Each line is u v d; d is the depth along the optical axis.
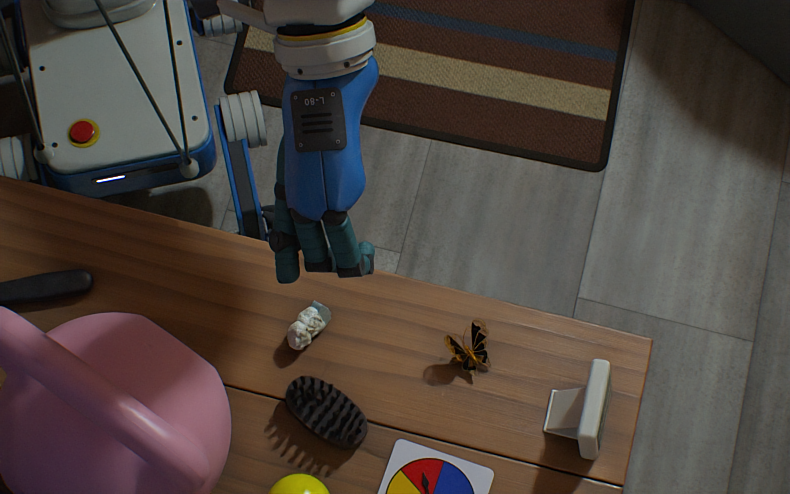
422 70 2.450
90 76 2.048
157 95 2.043
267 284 1.413
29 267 1.407
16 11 2.168
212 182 2.366
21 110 2.394
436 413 1.377
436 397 1.383
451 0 2.500
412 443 1.364
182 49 2.070
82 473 1.165
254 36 2.457
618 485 1.365
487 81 2.449
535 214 2.375
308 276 1.418
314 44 0.861
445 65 2.456
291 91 0.888
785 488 2.238
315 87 0.881
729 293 2.344
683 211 2.389
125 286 1.406
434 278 2.328
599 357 1.404
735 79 2.479
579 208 2.382
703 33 2.507
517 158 2.407
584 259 2.352
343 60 0.868
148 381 1.187
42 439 1.169
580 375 1.397
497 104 2.435
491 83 2.448
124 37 2.072
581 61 2.471
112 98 2.038
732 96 2.467
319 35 0.860
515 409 1.383
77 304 1.397
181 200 2.353
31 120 1.930
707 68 2.484
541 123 2.427
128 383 1.180
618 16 2.505
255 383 1.379
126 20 2.080
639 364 1.404
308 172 0.889
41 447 1.170
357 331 1.402
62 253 1.414
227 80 2.426
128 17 2.074
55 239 1.419
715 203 2.397
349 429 1.350
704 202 2.397
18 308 1.393
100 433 1.163
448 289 1.421
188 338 1.391
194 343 1.389
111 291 1.403
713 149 2.431
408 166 2.393
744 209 2.396
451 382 1.389
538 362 1.400
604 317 2.319
